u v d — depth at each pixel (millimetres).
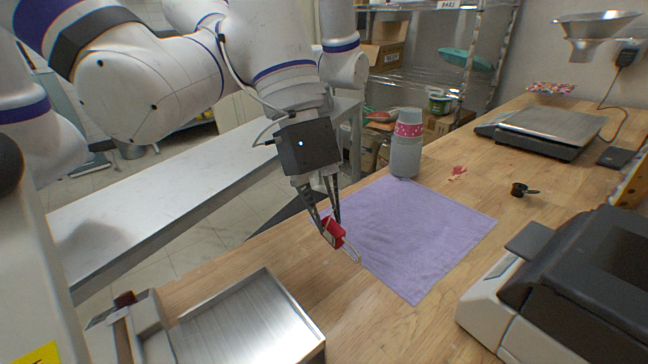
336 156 423
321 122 412
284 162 431
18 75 529
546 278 279
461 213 618
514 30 1314
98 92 278
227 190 827
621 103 1133
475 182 719
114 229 682
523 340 324
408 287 466
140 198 791
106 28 274
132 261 639
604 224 333
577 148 741
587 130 779
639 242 307
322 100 410
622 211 351
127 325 357
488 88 1490
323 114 1317
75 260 602
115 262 606
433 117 1476
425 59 1704
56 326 180
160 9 2958
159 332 364
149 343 353
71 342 180
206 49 374
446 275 484
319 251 544
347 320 424
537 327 308
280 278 495
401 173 739
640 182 567
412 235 567
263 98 400
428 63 1698
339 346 393
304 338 354
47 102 584
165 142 3252
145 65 274
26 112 539
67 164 641
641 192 579
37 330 177
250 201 2177
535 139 802
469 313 378
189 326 376
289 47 373
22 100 530
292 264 520
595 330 258
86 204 779
